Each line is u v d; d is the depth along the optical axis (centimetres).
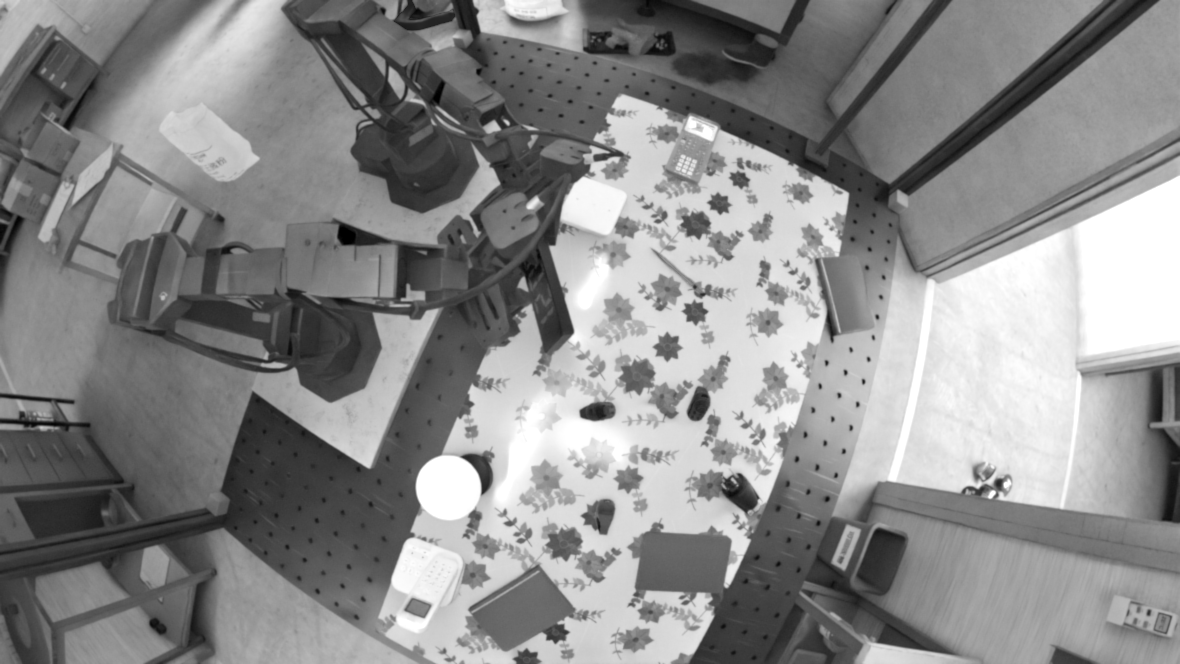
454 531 66.7
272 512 66.9
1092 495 129.1
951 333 148.7
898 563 104.7
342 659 127.3
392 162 68.6
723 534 66.0
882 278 75.2
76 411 145.9
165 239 28.8
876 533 121.3
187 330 153.4
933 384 144.8
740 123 80.7
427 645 62.5
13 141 152.0
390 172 76.3
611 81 82.9
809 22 183.6
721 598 63.8
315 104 174.8
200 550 134.3
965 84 92.3
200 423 145.2
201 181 169.4
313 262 29.2
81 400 147.2
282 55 185.3
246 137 173.3
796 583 63.9
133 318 26.3
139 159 177.4
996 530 74.6
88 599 92.7
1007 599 61.3
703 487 67.6
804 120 168.2
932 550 96.0
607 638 62.9
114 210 170.6
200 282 28.3
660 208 76.7
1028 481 134.1
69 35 158.6
